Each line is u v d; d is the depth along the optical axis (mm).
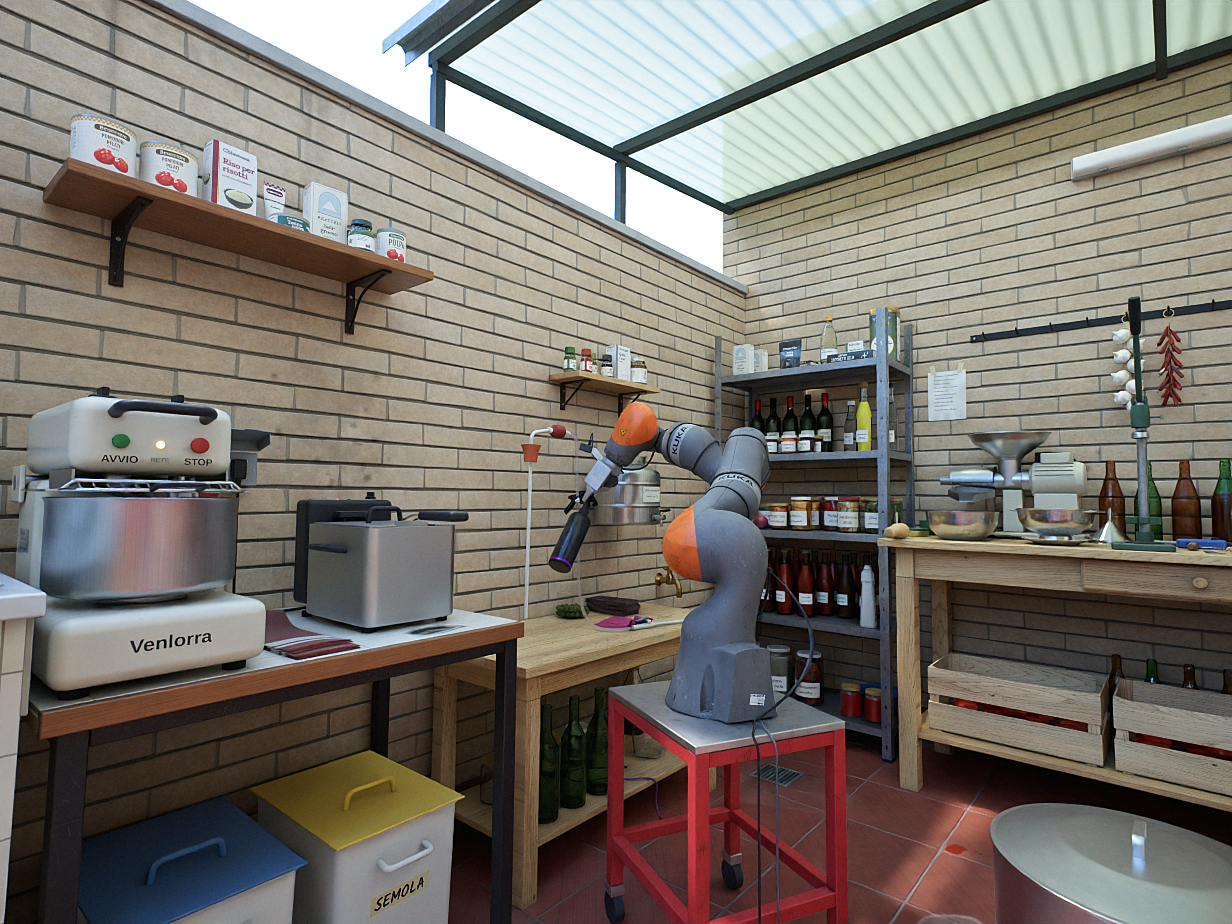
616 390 2581
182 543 1010
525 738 1662
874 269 3061
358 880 1273
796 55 2266
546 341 2369
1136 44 2321
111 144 1279
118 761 1391
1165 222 2399
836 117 2717
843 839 1395
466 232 2111
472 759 2078
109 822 1377
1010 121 2708
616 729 1609
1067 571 2080
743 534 1466
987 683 2262
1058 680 2380
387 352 1890
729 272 3563
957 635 2768
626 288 2735
